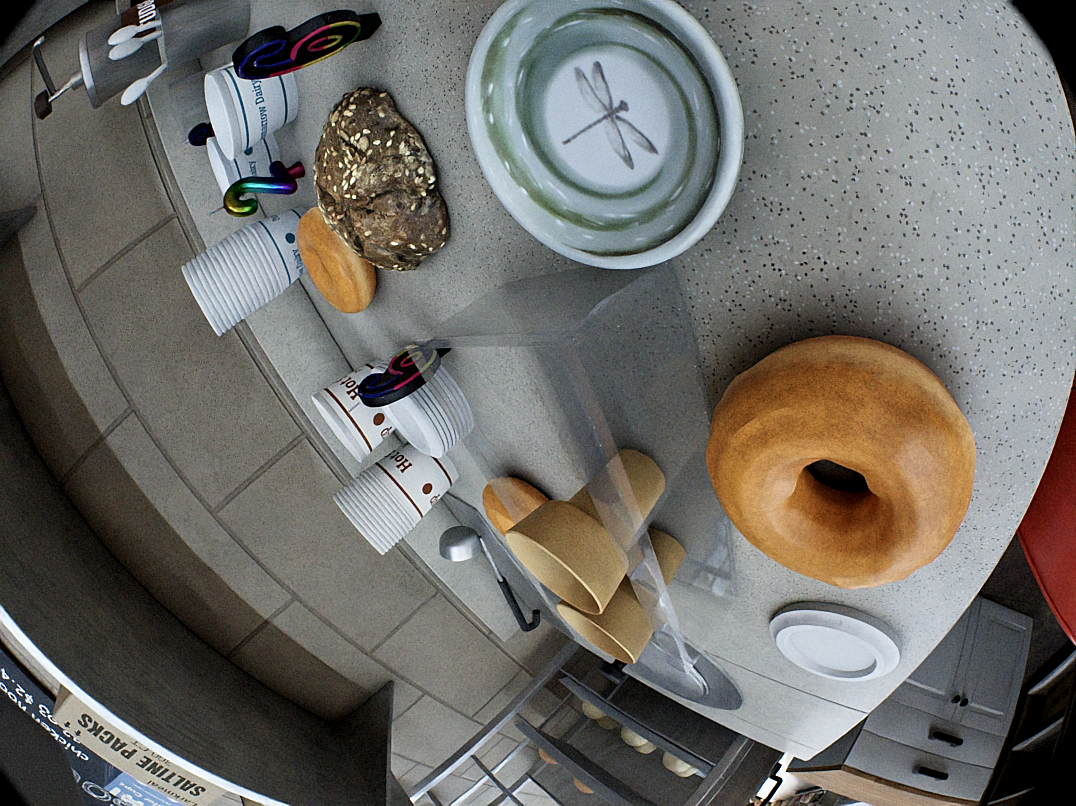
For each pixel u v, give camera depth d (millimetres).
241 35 191
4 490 165
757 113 76
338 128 166
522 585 710
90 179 268
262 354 513
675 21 57
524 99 112
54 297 272
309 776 378
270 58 108
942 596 100
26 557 164
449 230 208
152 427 412
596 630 240
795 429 94
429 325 301
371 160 171
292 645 565
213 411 474
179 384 436
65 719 121
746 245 107
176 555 438
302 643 577
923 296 70
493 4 96
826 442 87
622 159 109
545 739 718
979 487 74
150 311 391
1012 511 61
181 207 390
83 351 323
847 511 109
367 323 406
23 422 250
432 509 703
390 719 611
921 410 65
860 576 98
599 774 717
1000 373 56
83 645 186
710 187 87
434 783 670
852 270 85
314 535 589
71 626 185
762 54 62
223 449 488
